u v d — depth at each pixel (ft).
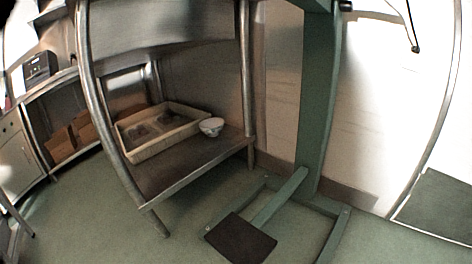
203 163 1.826
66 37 1.558
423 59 0.883
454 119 0.865
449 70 0.758
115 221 1.569
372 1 0.912
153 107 3.257
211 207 2.054
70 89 2.462
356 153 1.726
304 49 1.227
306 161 1.755
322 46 1.129
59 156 1.961
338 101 1.605
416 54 0.906
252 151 2.540
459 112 0.806
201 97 3.057
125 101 4.558
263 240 1.046
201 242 1.598
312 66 1.262
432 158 1.140
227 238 1.047
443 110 0.918
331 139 1.851
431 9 0.602
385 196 1.682
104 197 1.883
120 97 4.329
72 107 2.716
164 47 1.311
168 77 3.655
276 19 1.535
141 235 1.512
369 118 1.476
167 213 1.885
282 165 2.511
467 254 0.815
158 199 1.366
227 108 2.715
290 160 2.386
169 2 0.904
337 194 2.117
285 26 1.527
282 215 1.979
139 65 4.533
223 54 2.227
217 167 2.789
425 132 1.140
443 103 0.905
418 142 1.222
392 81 1.178
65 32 1.428
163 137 1.956
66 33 1.483
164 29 1.007
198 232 1.599
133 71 4.422
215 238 1.038
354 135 1.656
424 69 0.928
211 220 1.757
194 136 2.391
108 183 2.183
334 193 2.142
